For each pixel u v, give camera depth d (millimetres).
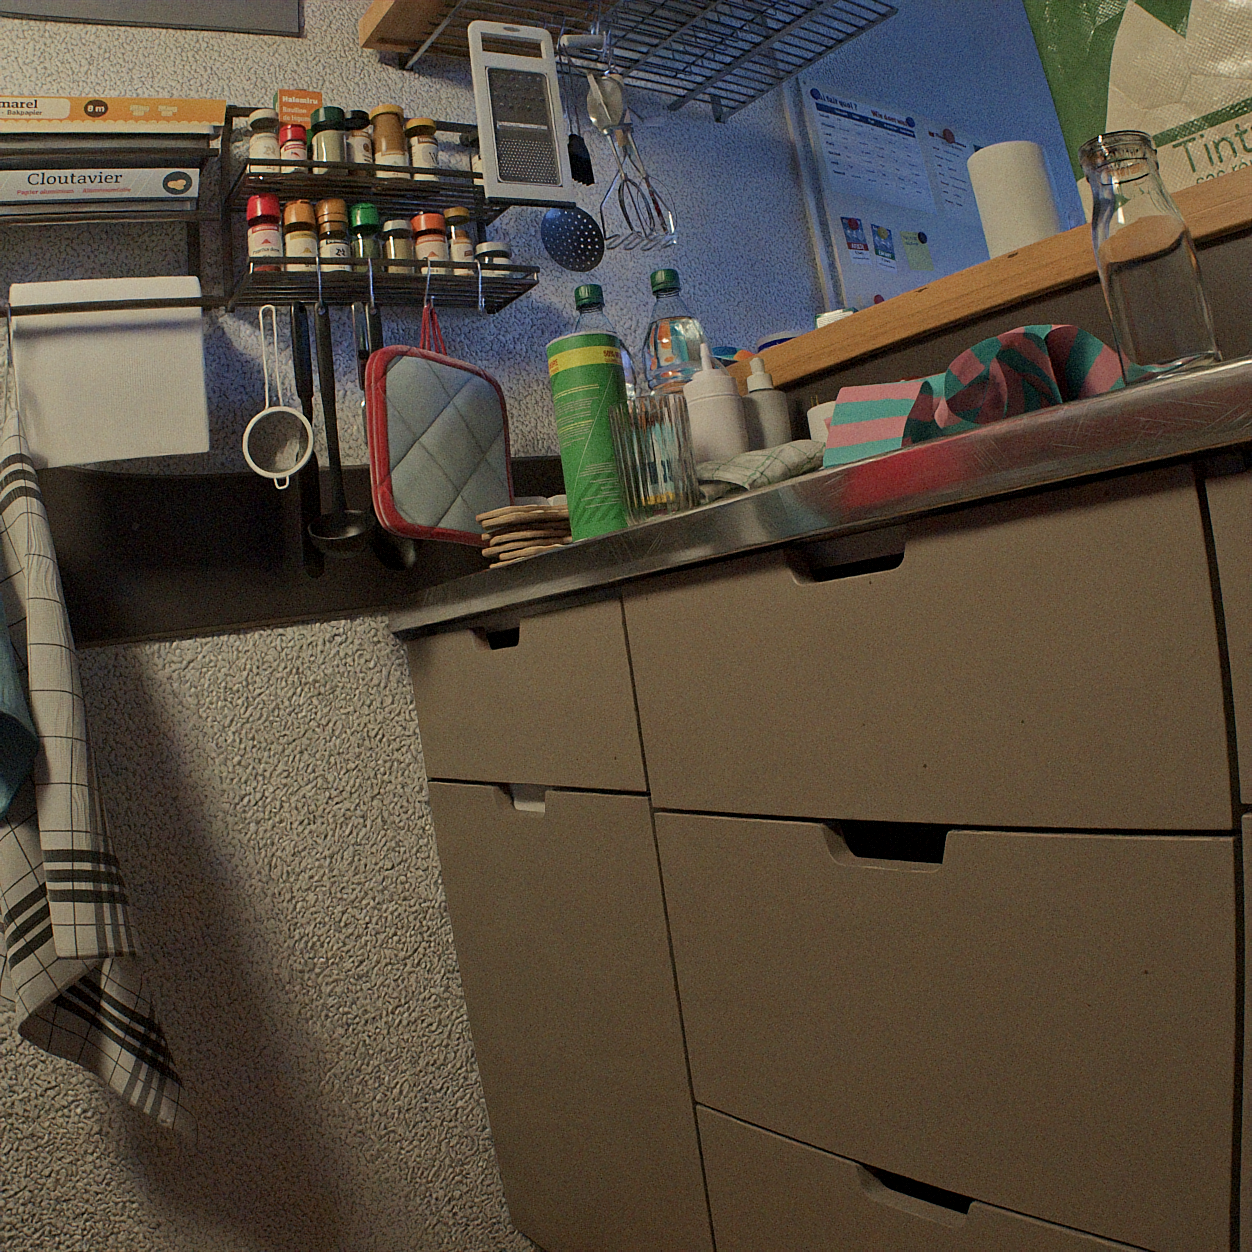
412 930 1212
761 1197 802
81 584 1025
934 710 620
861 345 1069
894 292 1795
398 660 1236
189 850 1074
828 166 1737
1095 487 513
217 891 1086
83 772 843
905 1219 667
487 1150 1231
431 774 1224
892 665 644
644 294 1490
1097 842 531
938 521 602
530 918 1066
